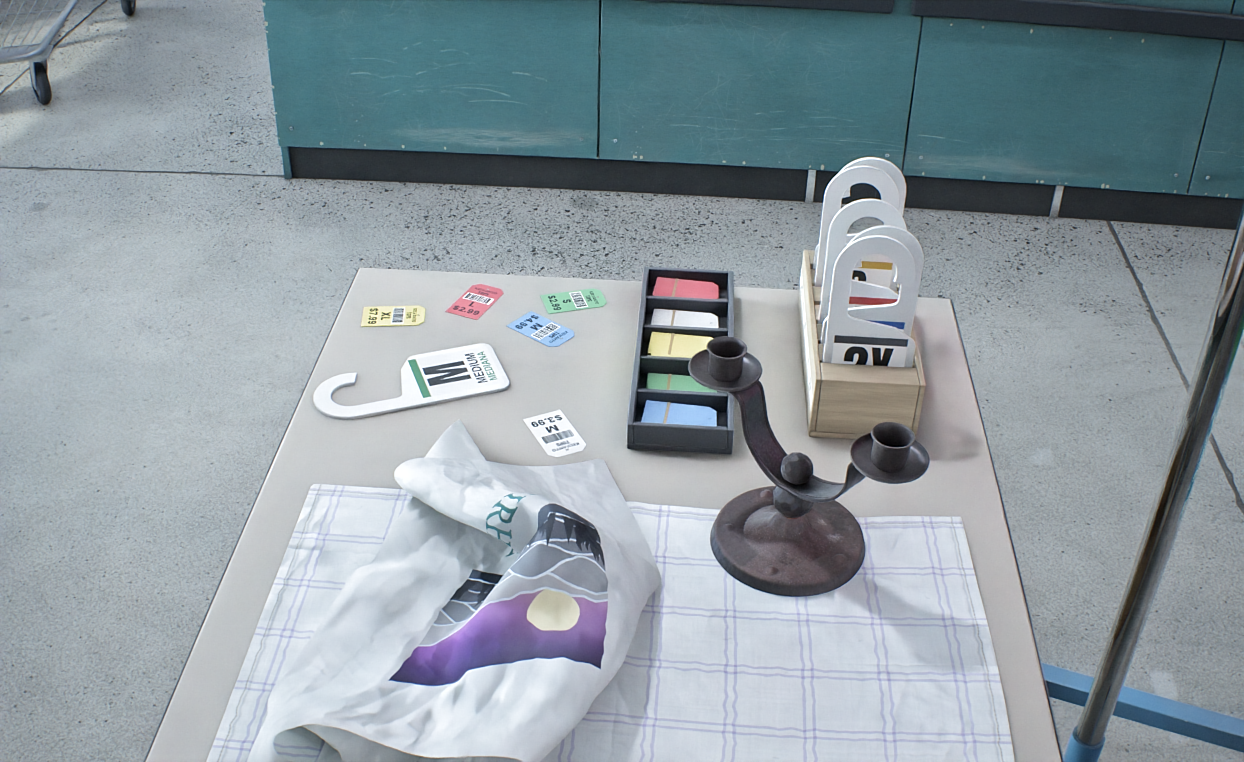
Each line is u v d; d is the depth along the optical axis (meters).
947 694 0.902
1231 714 1.906
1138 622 1.342
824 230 1.209
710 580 0.994
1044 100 3.005
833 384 1.110
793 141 3.116
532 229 3.098
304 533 1.029
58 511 2.251
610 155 3.174
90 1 4.423
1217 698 1.933
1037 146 3.070
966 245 3.074
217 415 2.489
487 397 1.183
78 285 2.871
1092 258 3.038
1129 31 2.874
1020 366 2.665
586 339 1.262
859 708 0.891
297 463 1.102
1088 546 2.220
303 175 3.297
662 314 1.273
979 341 2.739
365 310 1.297
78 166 3.359
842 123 3.081
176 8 4.349
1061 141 3.058
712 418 1.135
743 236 3.086
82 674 1.945
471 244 3.036
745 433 0.993
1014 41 2.933
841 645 0.940
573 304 1.312
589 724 0.878
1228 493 2.337
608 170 3.229
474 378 1.201
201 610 2.066
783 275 2.944
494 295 1.323
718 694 0.901
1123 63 2.937
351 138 3.198
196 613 2.060
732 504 1.049
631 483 1.088
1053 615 2.084
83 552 2.167
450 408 1.169
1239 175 3.063
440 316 1.291
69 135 3.517
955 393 1.199
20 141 3.488
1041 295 2.896
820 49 2.984
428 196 3.228
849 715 0.886
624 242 3.053
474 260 2.977
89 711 1.886
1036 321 2.807
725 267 2.968
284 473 1.091
